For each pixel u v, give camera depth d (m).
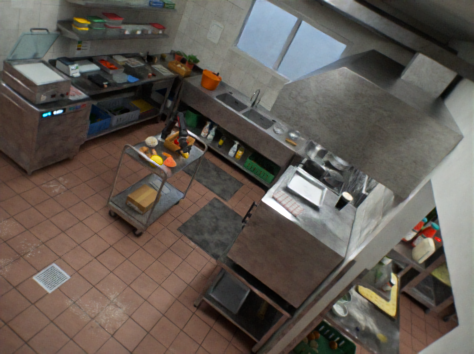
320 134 1.988
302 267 2.435
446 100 2.467
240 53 5.026
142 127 5.068
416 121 1.745
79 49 3.868
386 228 1.953
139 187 3.723
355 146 1.925
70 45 3.729
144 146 3.257
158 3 4.130
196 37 5.242
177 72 4.962
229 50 5.084
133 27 4.308
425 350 0.937
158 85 4.674
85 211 3.412
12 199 3.165
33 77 3.006
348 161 1.973
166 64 5.052
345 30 4.315
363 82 1.789
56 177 3.600
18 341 2.316
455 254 1.099
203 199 4.346
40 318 2.483
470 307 0.881
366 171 1.948
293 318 2.565
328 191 2.910
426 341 4.032
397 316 2.786
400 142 1.814
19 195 3.233
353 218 2.726
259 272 2.629
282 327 2.711
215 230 3.982
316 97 1.923
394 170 1.878
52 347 2.373
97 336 2.550
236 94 5.268
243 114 4.897
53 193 3.420
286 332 2.584
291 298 2.582
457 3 1.335
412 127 1.763
